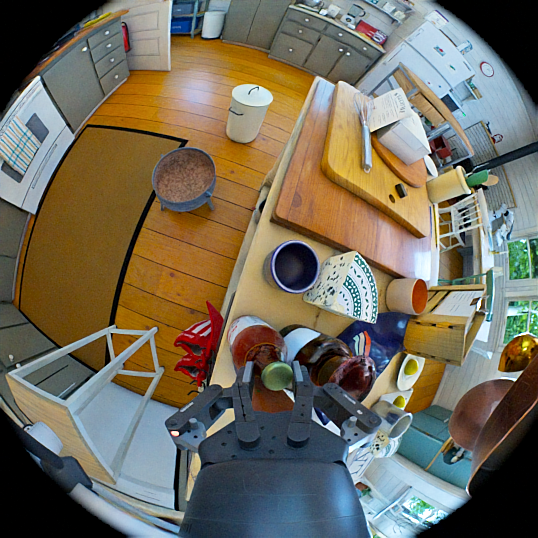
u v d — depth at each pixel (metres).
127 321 0.970
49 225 0.779
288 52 1.336
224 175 1.233
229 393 0.127
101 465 0.134
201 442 0.072
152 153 1.086
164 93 1.128
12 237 0.467
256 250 0.324
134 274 1.015
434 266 0.484
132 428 0.390
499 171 1.402
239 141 1.263
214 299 1.150
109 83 0.774
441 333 0.269
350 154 0.336
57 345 0.725
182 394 1.014
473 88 0.680
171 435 0.075
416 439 1.076
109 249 0.965
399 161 0.371
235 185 1.249
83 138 0.877
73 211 0.871
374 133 0.357
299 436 0.073
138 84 1.042
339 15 0.783
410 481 0.630
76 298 0.848
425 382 1.744
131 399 0.770
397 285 0.369
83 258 0.893
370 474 1.114
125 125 1.020
